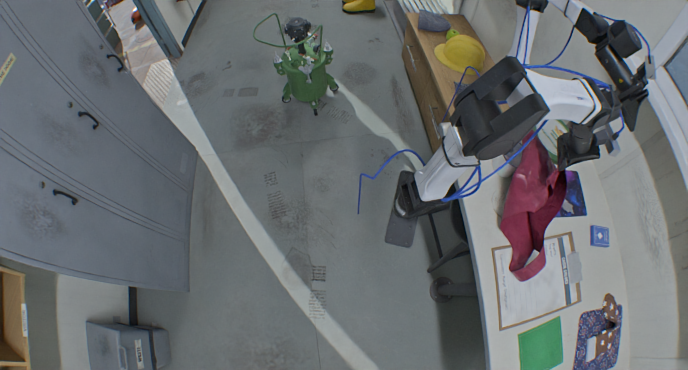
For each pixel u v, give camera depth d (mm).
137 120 993
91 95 686
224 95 1824
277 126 1686
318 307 1235
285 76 1871
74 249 553
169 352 1076
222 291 1264
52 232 470
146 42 2293
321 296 1259
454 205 977
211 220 1434
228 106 1777
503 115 293
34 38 362
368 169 1544
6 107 301
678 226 332
